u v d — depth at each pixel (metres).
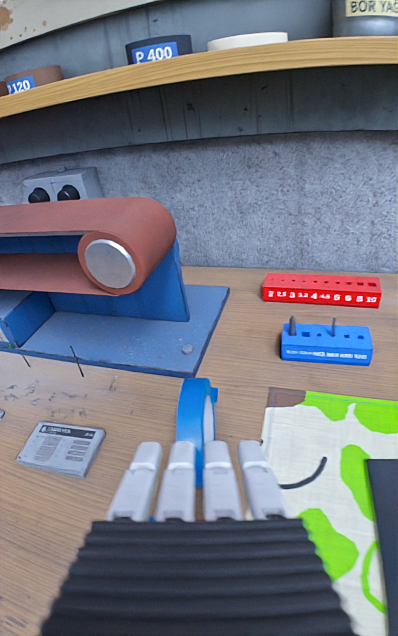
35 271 0.467
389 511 0.275
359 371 0.419
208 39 0.425
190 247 0.680
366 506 0.290
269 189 0.567
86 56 0.476
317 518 0.289
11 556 0.288
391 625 0.207
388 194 0.516
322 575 0.083
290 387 0.414
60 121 0.553
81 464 0.354
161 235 0.386
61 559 0.284
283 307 0.544
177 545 0.100
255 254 0.649
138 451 0.191
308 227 0.588
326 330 0.443
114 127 0.536
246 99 0.461
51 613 0.071
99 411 0.420
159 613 0.072
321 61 0.323
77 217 0.379
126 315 0.549
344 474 0.317
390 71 0.389
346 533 0.275
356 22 0.309
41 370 0.495
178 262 0.464
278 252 0.633
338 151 0.500
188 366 0.445
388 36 0.291
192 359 0.454
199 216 0.634
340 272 0.606
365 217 0.549
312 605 0.073
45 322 0.571
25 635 0.231
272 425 0.373
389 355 0.433
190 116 0.496
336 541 0.271
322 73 0.414
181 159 0.577
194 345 0.476
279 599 0.076
